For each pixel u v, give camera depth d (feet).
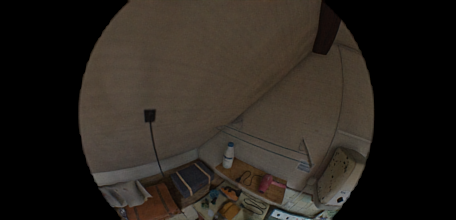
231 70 0.850
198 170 3.068
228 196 2.346
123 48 0.177
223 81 0.946
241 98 1.618
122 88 0.332
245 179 1.915
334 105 1.025
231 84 1.073
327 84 1.095
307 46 0.954
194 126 1.616
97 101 0.186
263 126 2.217
